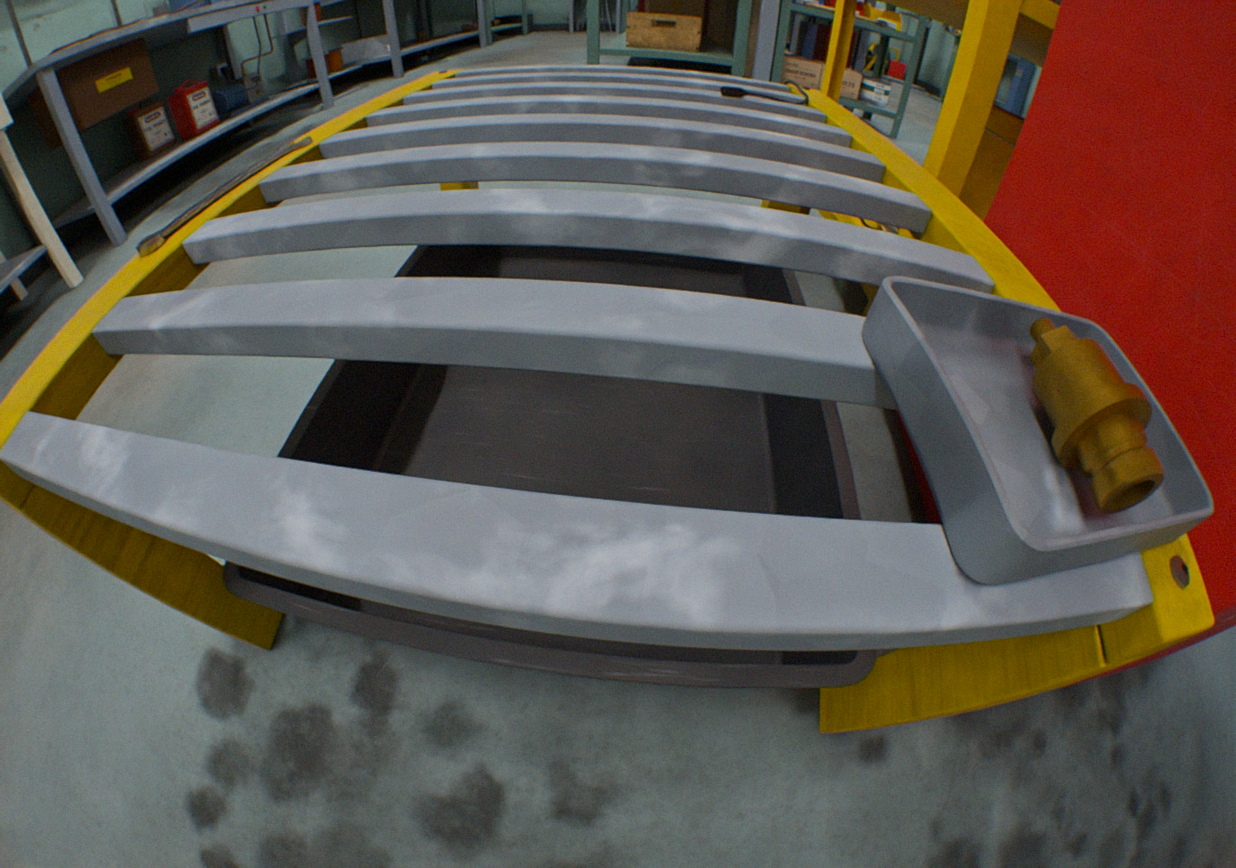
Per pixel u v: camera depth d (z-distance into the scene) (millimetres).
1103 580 84
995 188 437
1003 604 86
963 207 247
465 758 303
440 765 298
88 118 754
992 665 153
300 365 575
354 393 432
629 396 525
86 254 1025
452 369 555
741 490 449
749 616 91
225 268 775
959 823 228
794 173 245
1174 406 139
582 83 423
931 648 205
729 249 202
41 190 894
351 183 275
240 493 109
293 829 247
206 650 338
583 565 99
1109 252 181
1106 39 111
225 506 106
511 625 105
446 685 340
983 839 211
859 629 87
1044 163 226
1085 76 148
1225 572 90
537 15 4710
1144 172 131
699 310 152
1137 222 149
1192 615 68
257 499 108
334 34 2259
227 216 234
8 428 126
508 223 206
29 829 153
